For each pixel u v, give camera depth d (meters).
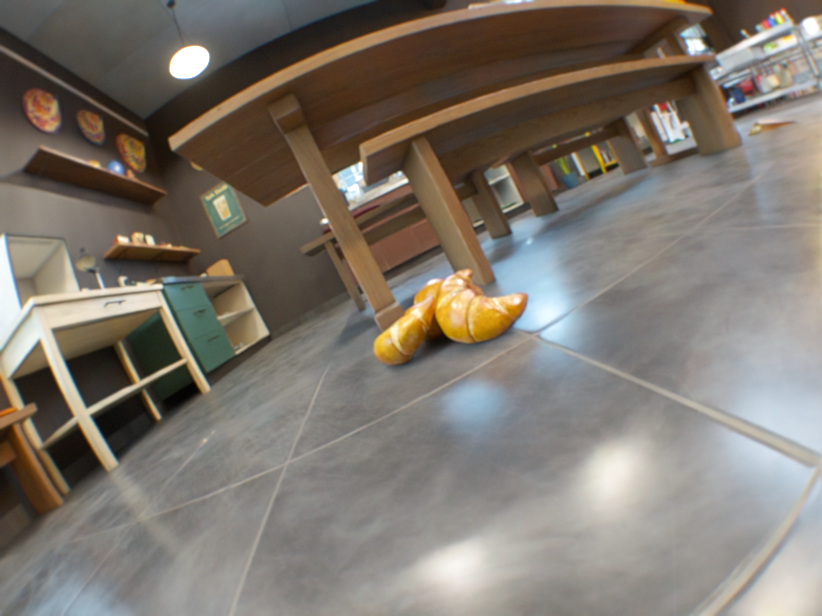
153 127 3.349
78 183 1.788
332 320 2.171
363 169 0.885
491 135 0.889
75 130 1.809
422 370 0.480
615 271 0.444
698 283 0.272
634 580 0.090
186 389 2.488
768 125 0.863
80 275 1.672
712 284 0.253
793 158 0.382
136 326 1.810
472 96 1.167
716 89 0.831
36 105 1.186
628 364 0.237
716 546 0.077
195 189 3.562
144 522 0.356
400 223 1.843
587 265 0.546
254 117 0.782
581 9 0.776
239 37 3.013
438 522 0.190
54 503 0.700
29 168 1.194
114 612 0.158
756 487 0.083
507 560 0.138
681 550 0.088
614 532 0.120
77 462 1.108
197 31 2.501
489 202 1.809
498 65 1.123
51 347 0.844
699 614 0.057
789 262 0.183
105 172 1.961
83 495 0.712
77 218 1.752
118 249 2.058
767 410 0.109
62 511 0.616
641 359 0.232
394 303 0.942
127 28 1.788
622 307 0.332
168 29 2.194
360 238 0.933
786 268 0.181
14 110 0.987
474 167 0.896
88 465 1.174
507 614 0.108
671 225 0.490
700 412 0.147
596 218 0.949
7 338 0.771
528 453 0.212
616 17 0.861
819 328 0.110
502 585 0.125
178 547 0.263
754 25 3.088
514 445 0.228
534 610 0.103
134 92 2.719
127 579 0.214
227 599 0.172
